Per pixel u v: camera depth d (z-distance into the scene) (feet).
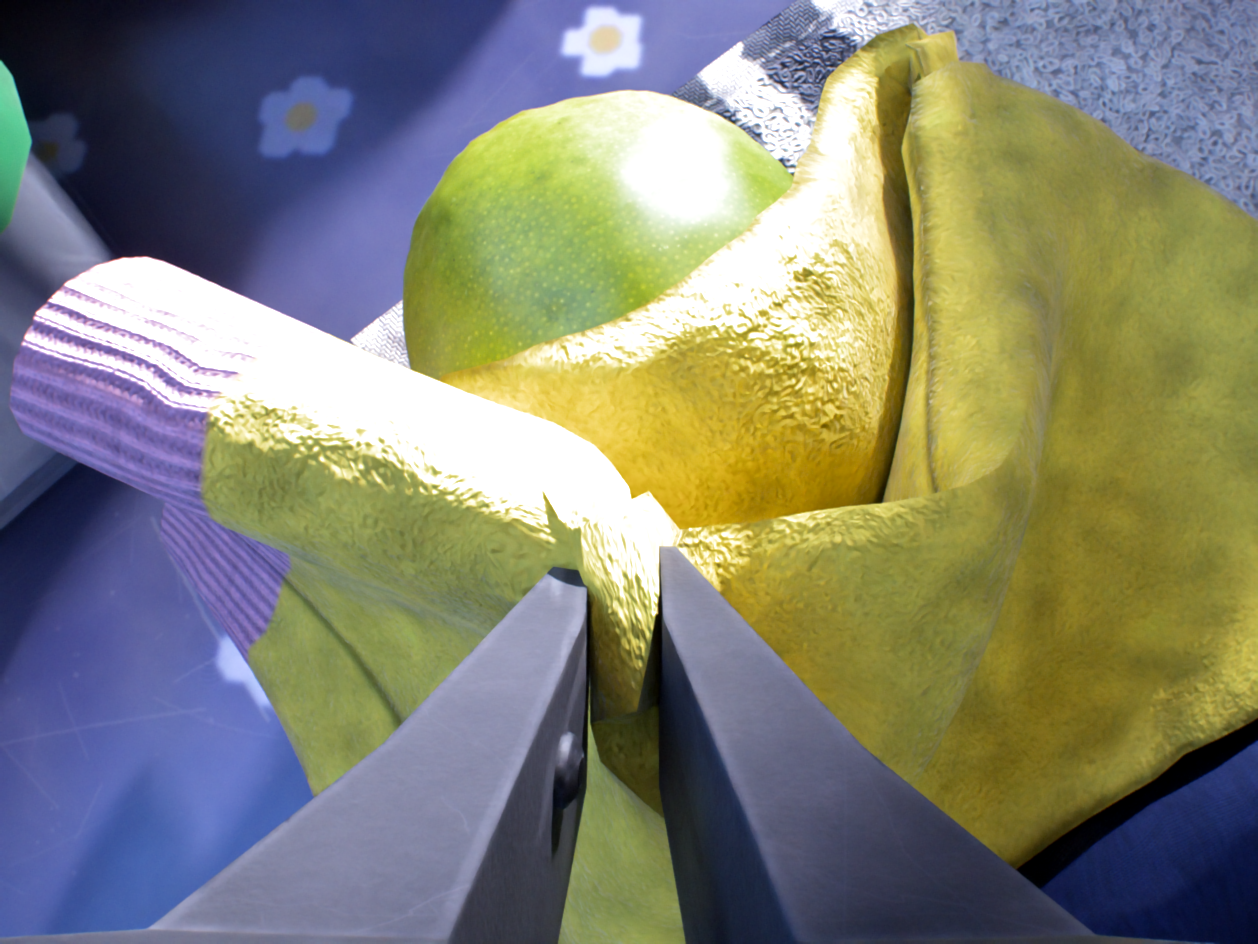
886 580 0.422
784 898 0.246
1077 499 0.580
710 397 0.473
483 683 0.325
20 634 0.710
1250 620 0.538
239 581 0.590
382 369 0.443
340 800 0.276
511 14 0.773
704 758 0.314
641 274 0.493
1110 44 0.693
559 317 0.498
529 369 0.476
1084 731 0.541
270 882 0.249
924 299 0.509
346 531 0.414
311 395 0.421
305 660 0.572
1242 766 0.513
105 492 0.726
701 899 0.331
